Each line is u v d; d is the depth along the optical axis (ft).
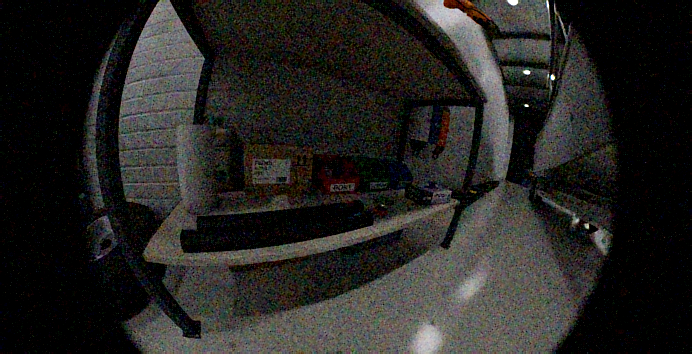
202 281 1.082
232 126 1.916
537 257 1.633
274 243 0.892
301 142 2.576
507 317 0.770
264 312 1.073
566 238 1.756
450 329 0.950
